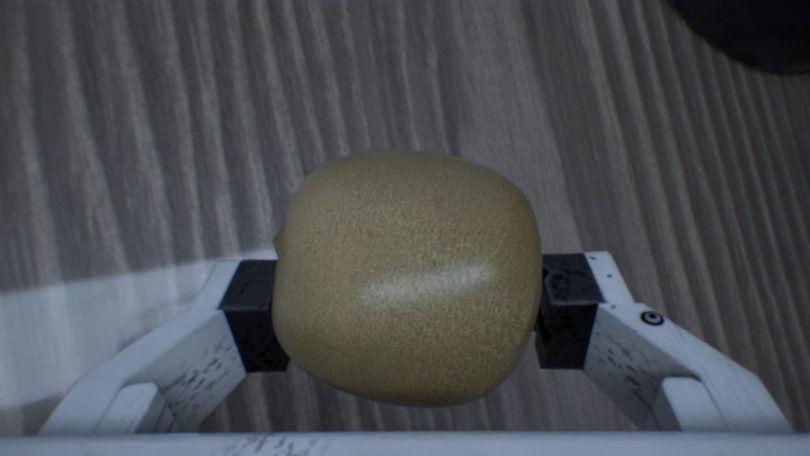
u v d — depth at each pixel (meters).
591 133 0.280
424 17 0.257
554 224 0.266
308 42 0.237
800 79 0.335
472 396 0.086
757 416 0.067
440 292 0.076
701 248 0.294
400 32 0.252
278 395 0.214
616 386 0.090
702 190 0.299
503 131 0.263
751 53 0.306
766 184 0.315
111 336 0.199
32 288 0.193
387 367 0.078
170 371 0.084
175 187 0.212
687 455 0.056
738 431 0.066
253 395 0.211
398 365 0.078
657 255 0.284
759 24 0.285
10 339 0.189
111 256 0.202
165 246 0.208
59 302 0.195
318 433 0.061
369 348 0.077
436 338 0.076
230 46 0.226
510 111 0.266
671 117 0.299
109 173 0.205
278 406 0.214
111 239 0.203
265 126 0.226
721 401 0.069
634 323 0.083
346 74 0.241
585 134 0.279
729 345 0.291
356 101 0.241
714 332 0.289
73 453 0.060
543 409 0.251
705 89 0.309
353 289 0.076
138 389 0.075
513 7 0.274
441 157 0.090
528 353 0.252
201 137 0.218
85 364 0.195
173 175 0.212
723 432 0.059
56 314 0.194
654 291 0.280
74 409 0.073
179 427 0.090
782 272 0.310
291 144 0.229
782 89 0.329
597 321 0.089
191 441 0.060
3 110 0.197
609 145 0.283
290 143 0.229
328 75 0.238
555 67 0.278
